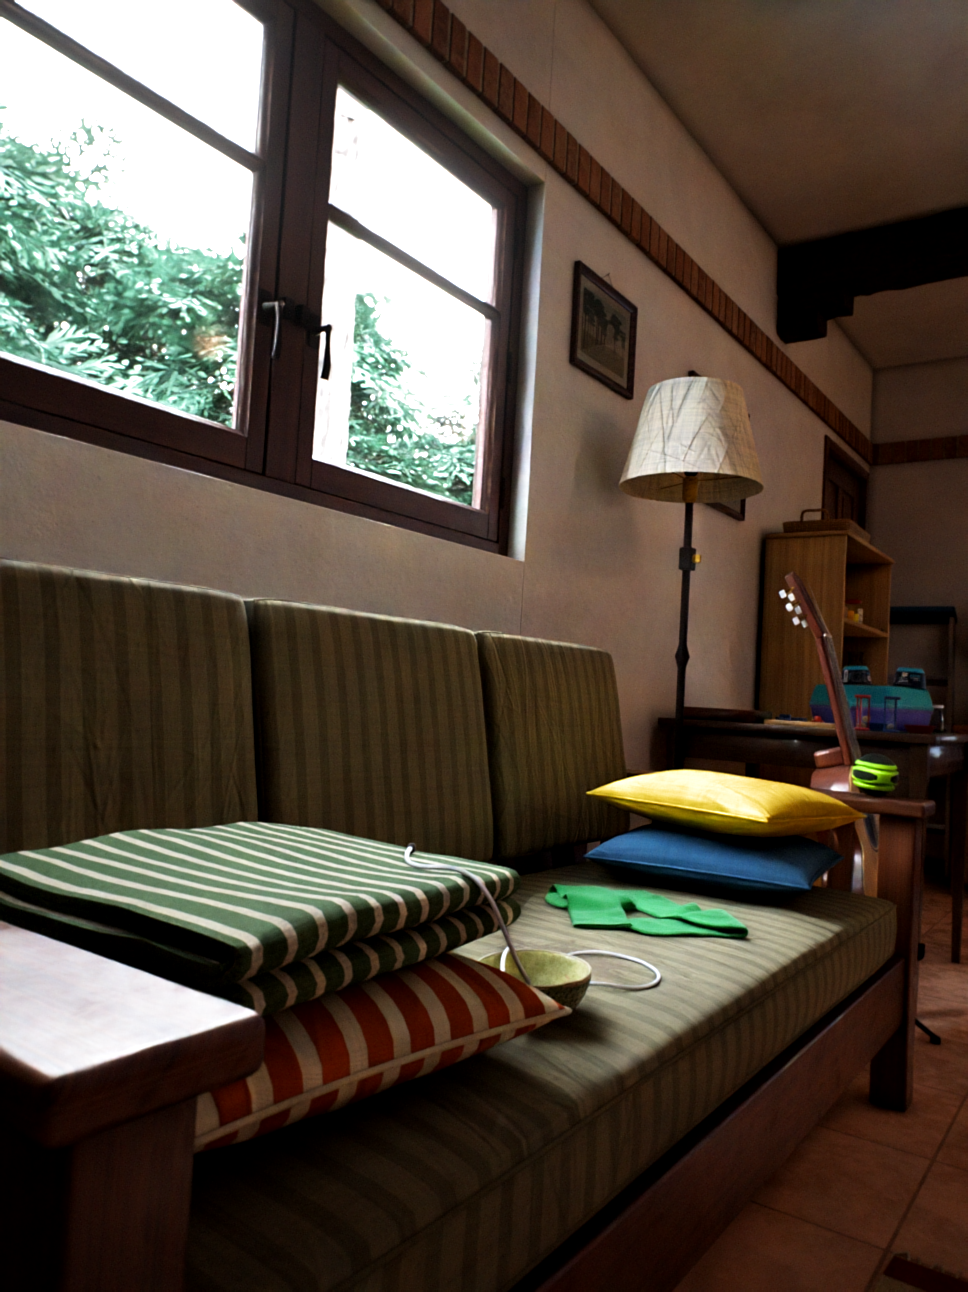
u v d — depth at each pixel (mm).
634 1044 964
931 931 3451
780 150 3132
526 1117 786
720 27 2581
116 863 807
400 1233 631
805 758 2662
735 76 2777
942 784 4578
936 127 2963
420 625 1646
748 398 3547
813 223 3588
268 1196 640
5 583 1042
